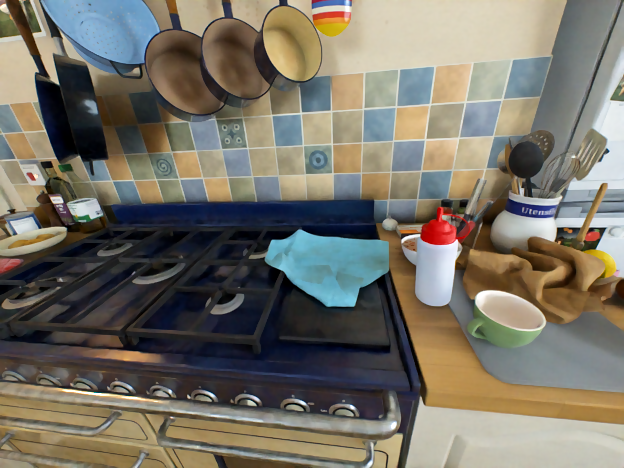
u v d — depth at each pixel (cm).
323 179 86.6
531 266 49.8
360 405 40.7
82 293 62.7
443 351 39.6
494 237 66.7
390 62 70.3
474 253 53.6
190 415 34.3
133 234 98.0
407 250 58.0
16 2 62.4
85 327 46.2
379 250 70.4
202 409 34.4
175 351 44.4
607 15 58.3
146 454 59.0
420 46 67.9
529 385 33.9
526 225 59.8
